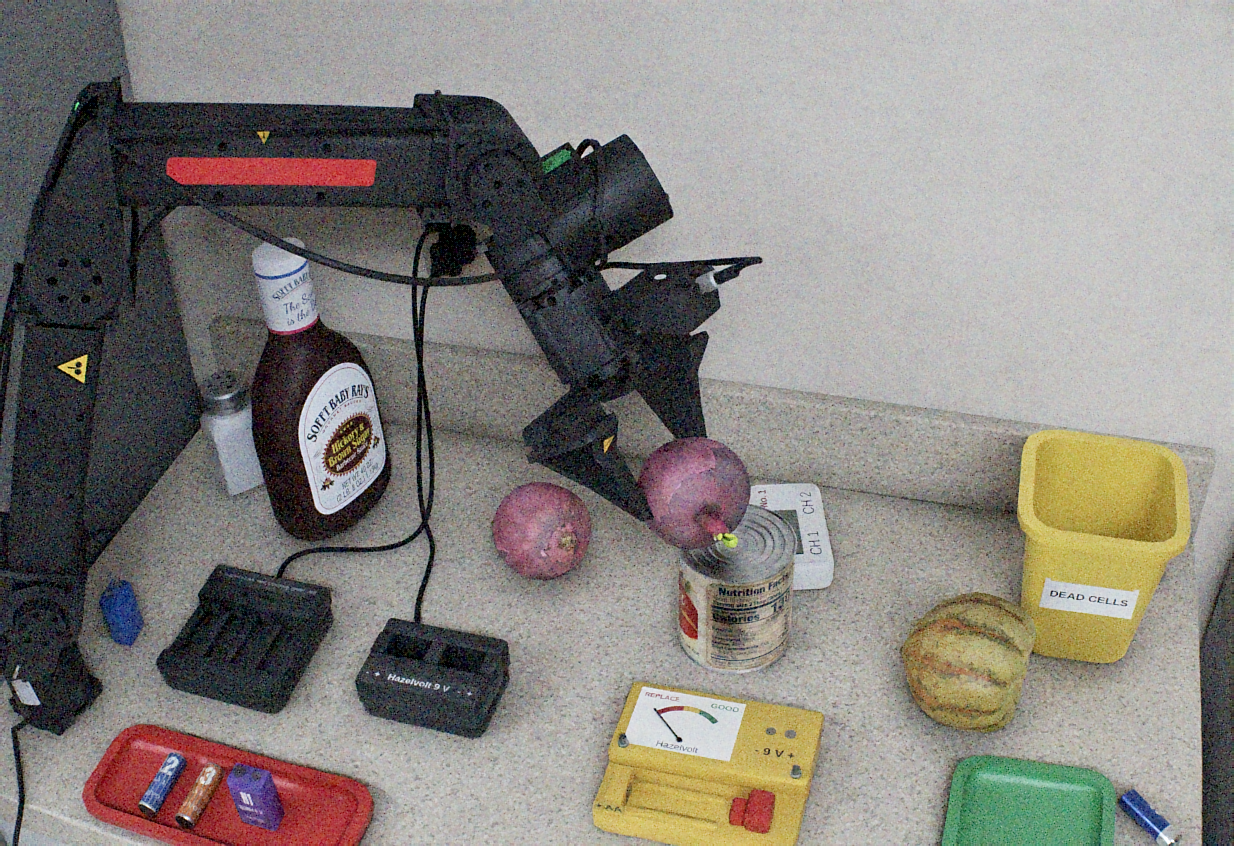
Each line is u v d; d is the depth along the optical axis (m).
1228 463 1.031
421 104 0.810
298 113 0.775
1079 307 0.992
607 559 1.060
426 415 1.073
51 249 0.716
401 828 0.855
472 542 1.079
